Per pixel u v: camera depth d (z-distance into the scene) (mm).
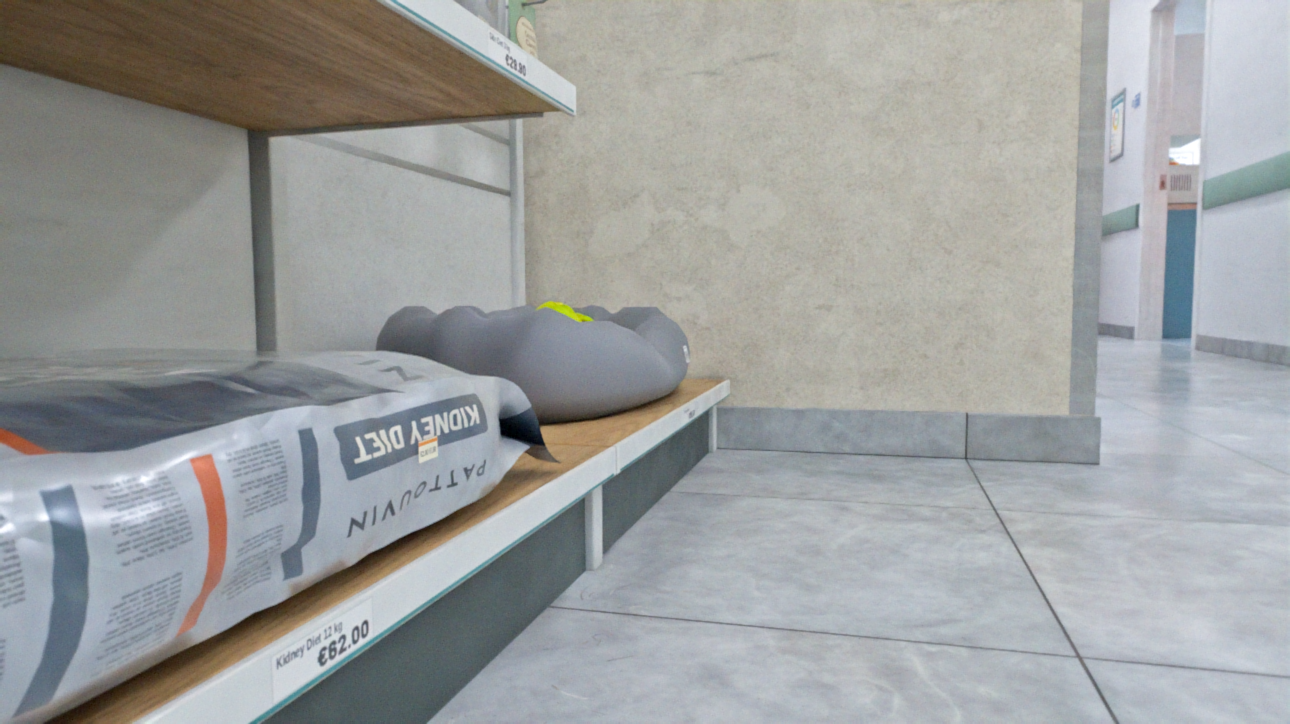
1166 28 5311
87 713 327
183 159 886
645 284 1687
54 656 276
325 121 931
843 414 1596
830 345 1602
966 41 1500
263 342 1010
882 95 1543
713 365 1664
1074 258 1481
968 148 1513
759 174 1612
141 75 736
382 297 1249
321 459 420
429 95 815
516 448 685
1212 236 4329
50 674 278
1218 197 4210
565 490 754
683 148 1646
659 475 1242
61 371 467
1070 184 1475
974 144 1510
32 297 729
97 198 788
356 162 1181
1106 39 1442
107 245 799
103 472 308
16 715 274
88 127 778
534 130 1722
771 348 1632
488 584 688
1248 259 3910
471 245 1523
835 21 1555
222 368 481
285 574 403
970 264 1527
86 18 586
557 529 838
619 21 1659
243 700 368
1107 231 6198
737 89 1610
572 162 1706
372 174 1220
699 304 1662
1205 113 4417
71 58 683
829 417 1604
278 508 387
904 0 1521
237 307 964
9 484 272
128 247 822
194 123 899
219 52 669
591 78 1683
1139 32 5582
